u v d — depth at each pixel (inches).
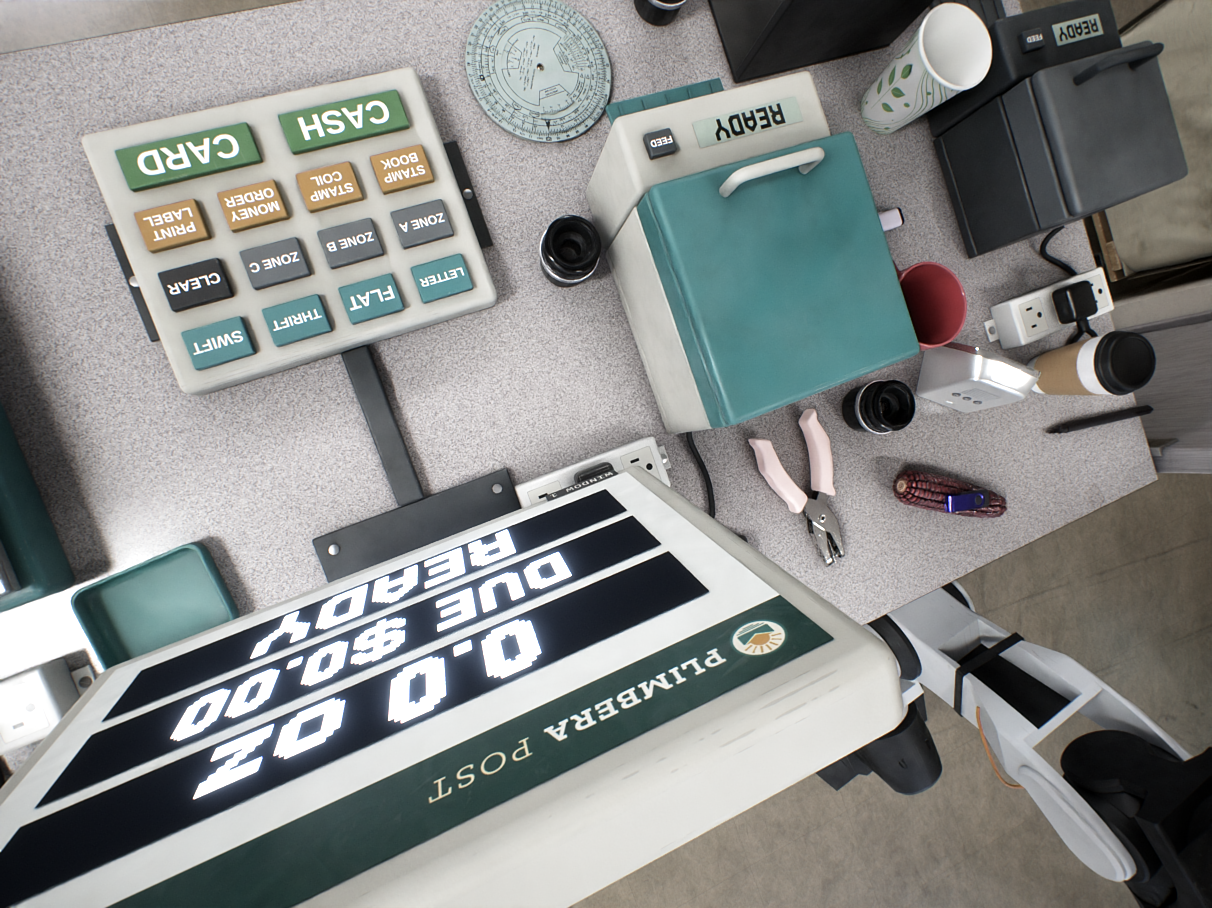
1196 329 54.09
